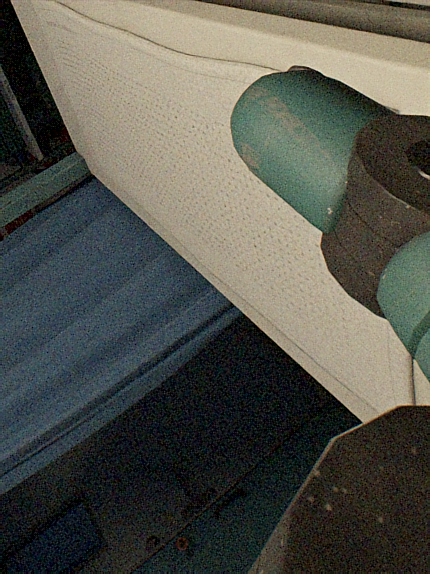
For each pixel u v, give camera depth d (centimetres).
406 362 29.1
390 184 9.4
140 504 193.9
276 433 198.4
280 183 11.9
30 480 215.7
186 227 51.3
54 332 61.2
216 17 31.1
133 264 65.2
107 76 50.3
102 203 76.6
